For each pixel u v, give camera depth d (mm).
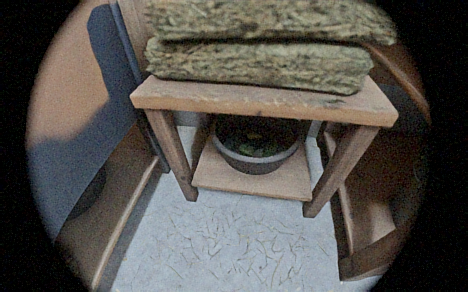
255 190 541
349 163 365
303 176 567
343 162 366
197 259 514
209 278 476
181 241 551
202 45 292
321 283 445
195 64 304
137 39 656
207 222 594
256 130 725
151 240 556
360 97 287
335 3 206
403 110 651
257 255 515
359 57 235
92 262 402
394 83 589
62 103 266
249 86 325
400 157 612
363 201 508
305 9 219
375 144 667
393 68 324
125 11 582
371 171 581
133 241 553
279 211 608
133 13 585
